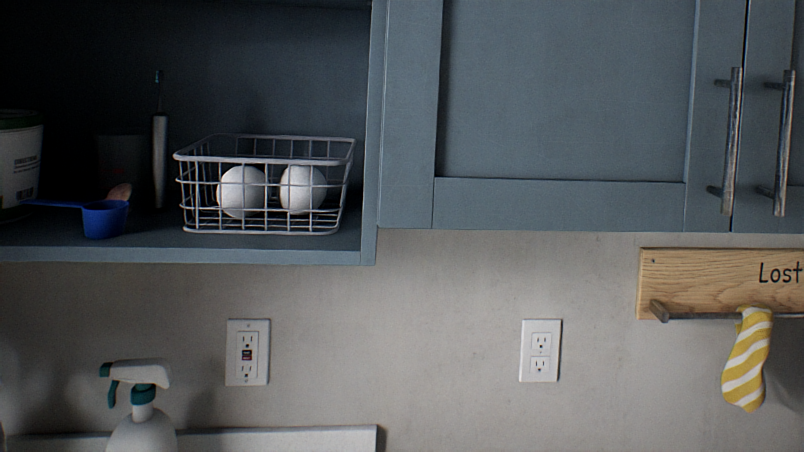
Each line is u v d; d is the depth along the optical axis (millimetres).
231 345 955
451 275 997
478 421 1016
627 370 1043
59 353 930
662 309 982
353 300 980
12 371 923
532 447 1030
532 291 1015
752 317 985
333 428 976
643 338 1044
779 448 1086
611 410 1043
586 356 1033
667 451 1060
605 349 1036
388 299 987
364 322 984
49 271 922
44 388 930
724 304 1040
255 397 969
